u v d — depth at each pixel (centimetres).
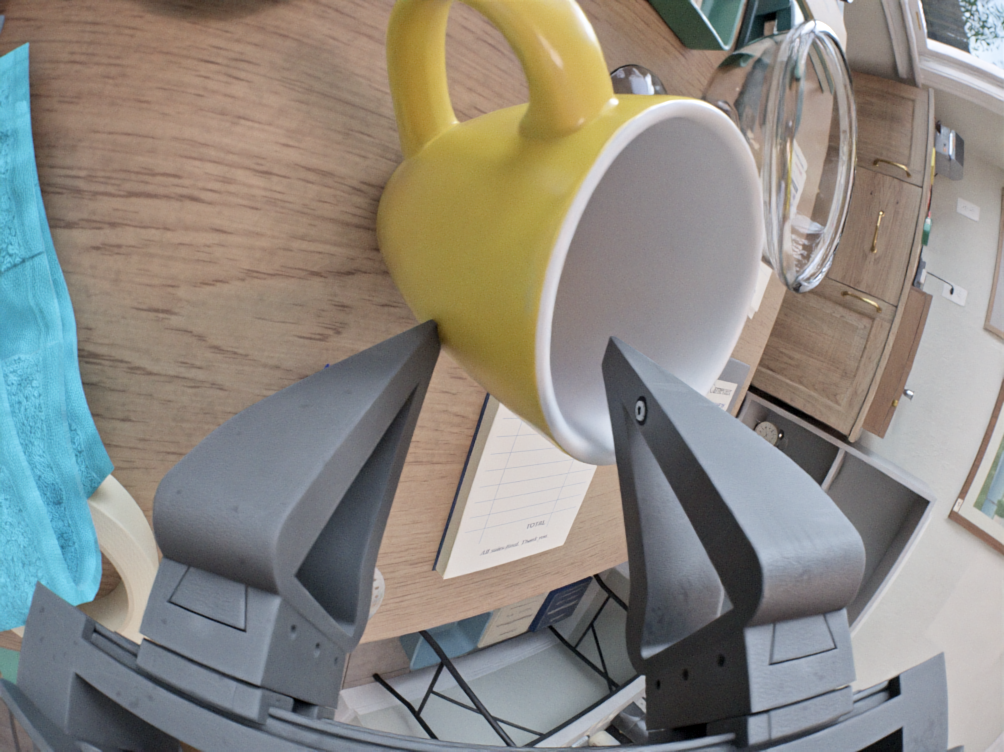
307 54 11.4
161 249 11.2
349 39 11.9
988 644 68.3
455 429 22.3
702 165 10.9
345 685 147.2
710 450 6.7
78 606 11.7
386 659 155.3
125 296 10.9
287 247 14.1
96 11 5.7
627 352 10.3
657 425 8.1
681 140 10.3
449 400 21.3
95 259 9.8
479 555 26.3
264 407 6.5
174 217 11.1
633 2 17.6
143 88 8.5
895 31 69.6
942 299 112.2
